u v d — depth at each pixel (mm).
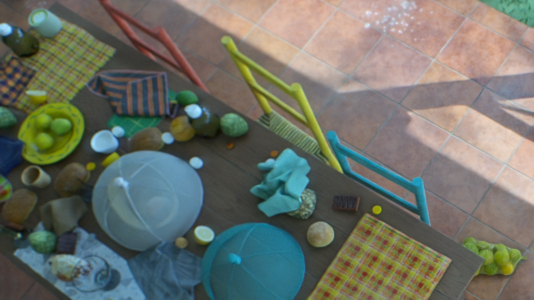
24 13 2960
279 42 2900
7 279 2534
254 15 2948
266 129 1927
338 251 1804
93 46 2022
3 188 1857
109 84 1958
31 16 1983
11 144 1864
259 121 2263
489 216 2633
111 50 2017
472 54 2882
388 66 2859
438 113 2784
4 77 1956
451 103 2800
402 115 2780
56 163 1889
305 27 2926
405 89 2822
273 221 1832
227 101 2800
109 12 1997
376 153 2721
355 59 2871
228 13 2952
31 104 1954
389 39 2905
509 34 2918
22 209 1811
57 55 2012
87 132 1923
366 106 2793
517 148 2735
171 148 1905
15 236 1770
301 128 2758
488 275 2554
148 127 1925
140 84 1971
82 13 2956
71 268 1721
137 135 1871
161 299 1747
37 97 1912
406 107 2792
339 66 2859
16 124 1932
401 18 2943
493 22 2938
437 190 2669
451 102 2802
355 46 2893
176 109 1941
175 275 1778
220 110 1947
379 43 2898
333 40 2903
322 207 1847
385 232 1799
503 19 2944
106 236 1815
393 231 1800
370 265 1772
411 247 1785
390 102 2800
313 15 2948
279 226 1827
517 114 2785
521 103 2802
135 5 2969
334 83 2830
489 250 2580
